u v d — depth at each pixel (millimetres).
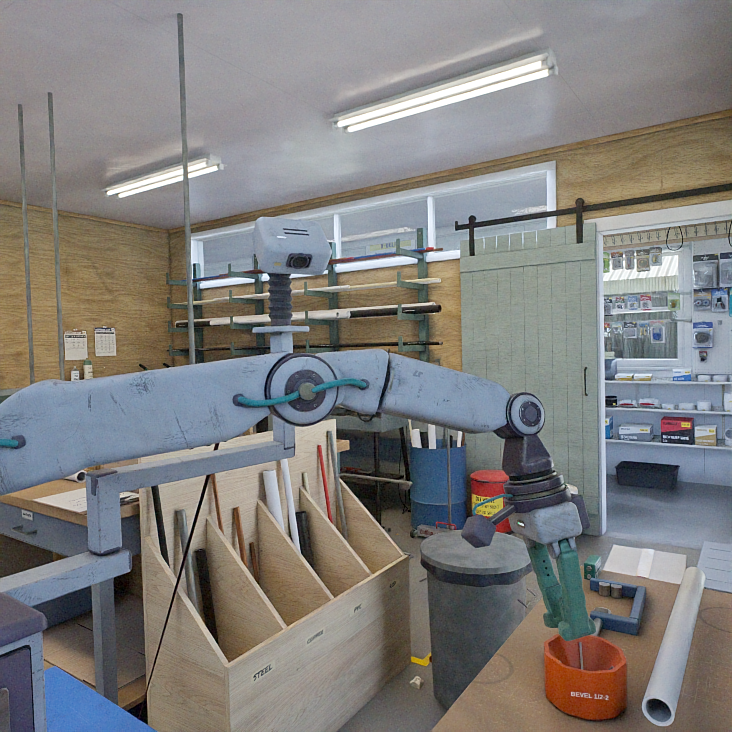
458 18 2369
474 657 2004
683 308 5276
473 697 611
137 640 2184
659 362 5418
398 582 2319
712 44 2631
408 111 3135
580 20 2406
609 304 5496
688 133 3515
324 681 1925
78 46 2510
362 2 2242
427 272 4558
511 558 2015
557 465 3990
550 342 3982
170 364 6359
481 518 582
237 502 2089
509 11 2328
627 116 3453
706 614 782
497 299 4185
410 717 2044
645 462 5434
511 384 4152
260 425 2831
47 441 462
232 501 2069
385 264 4755
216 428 507
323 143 3780
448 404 582
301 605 2065
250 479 2142
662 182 3607
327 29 2426
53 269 5308
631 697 605
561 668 578
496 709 590
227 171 4321
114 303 5809
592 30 2486
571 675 572
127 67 2706
